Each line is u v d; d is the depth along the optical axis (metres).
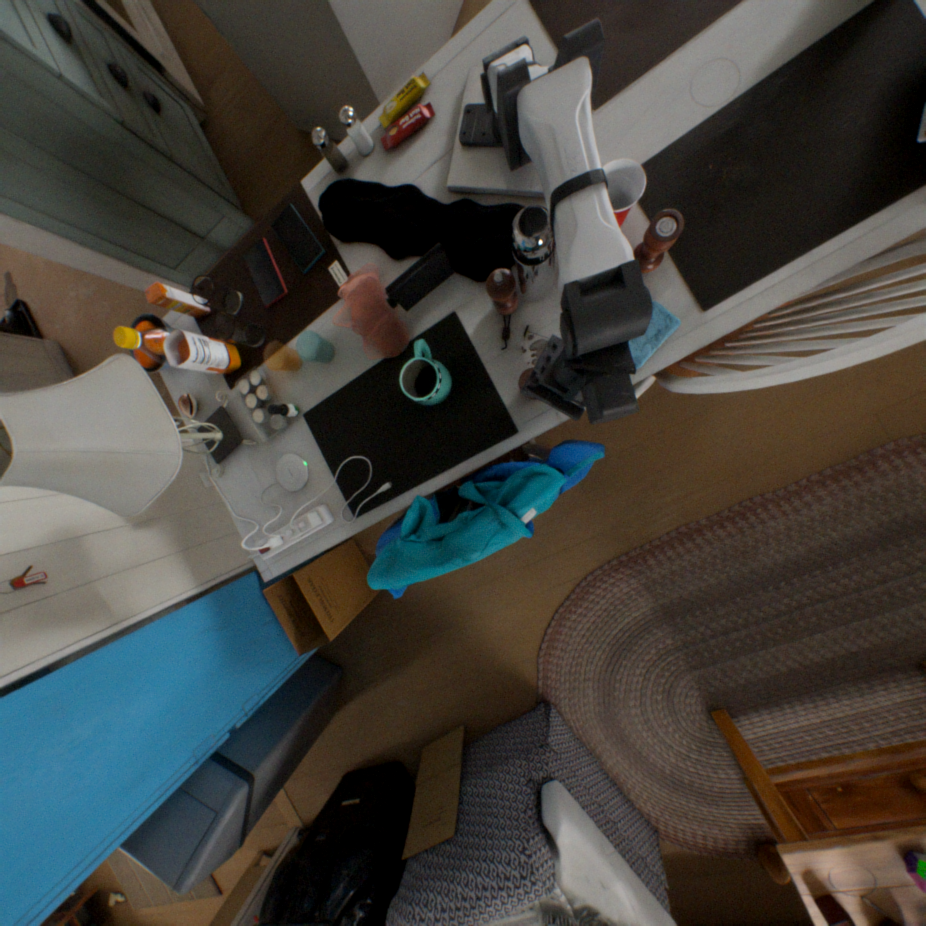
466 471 0.713
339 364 0.761
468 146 0.623
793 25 0.499
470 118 0.607
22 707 0.704
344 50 0.990
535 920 1.138
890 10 0.468
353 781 1.753
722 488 1.245
